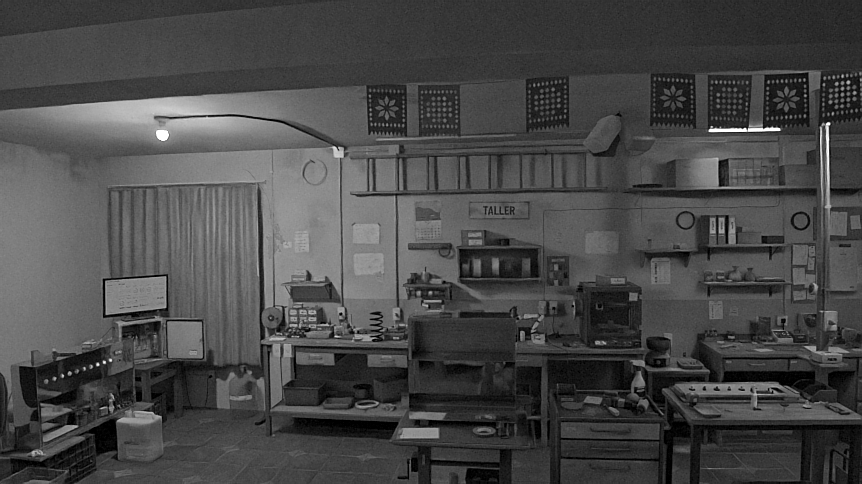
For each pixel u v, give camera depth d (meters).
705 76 2.787
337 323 5.196
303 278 5.132
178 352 4.926
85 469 3.788
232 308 5.212
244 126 4.051
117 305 4.699
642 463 2.767
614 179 4.831
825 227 2.999
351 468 4.005
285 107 3.446
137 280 4.825
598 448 2.758
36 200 4.738
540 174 4.918
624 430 2.743
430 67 1.896
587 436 2.803
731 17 1.658
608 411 2.887
